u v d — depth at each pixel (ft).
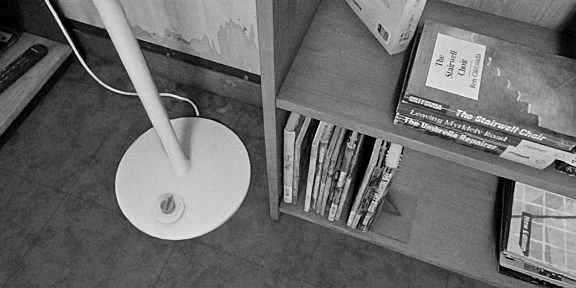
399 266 3.043
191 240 3.102
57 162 3.404
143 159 3.344
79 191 3.279
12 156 3.421
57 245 3.057
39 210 3.191
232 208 3.186
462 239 2.889
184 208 3.127
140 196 3.186
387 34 1.981
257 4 1.439
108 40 3.689
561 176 1.714
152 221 3.104
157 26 3.320
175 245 3.079
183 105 3.728
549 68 1.709
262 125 3.641
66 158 3.425
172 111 3.691
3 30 3.732
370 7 2.024
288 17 1.671
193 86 3.830
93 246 3.060
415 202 3.011
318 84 1.927
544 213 2.670
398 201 3.012
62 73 3.858
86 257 3.018
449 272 3.030
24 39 3.740
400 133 1.801
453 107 1.604
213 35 3.174
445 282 2.993
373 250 3.099
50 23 3.526
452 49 1.748
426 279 3.000
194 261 3.023
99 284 2.924
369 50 2.045
